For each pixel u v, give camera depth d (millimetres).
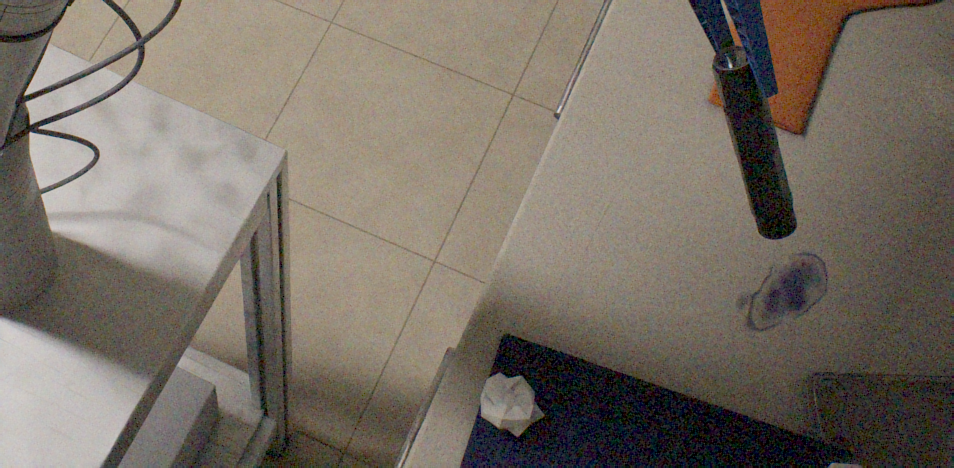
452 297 2278
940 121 1399
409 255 2315
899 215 1347
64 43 2515
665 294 1304
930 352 1278
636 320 1291
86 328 1448
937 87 1418
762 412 1248
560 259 1320
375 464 2141
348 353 2229
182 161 1546
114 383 1419
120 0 2562
